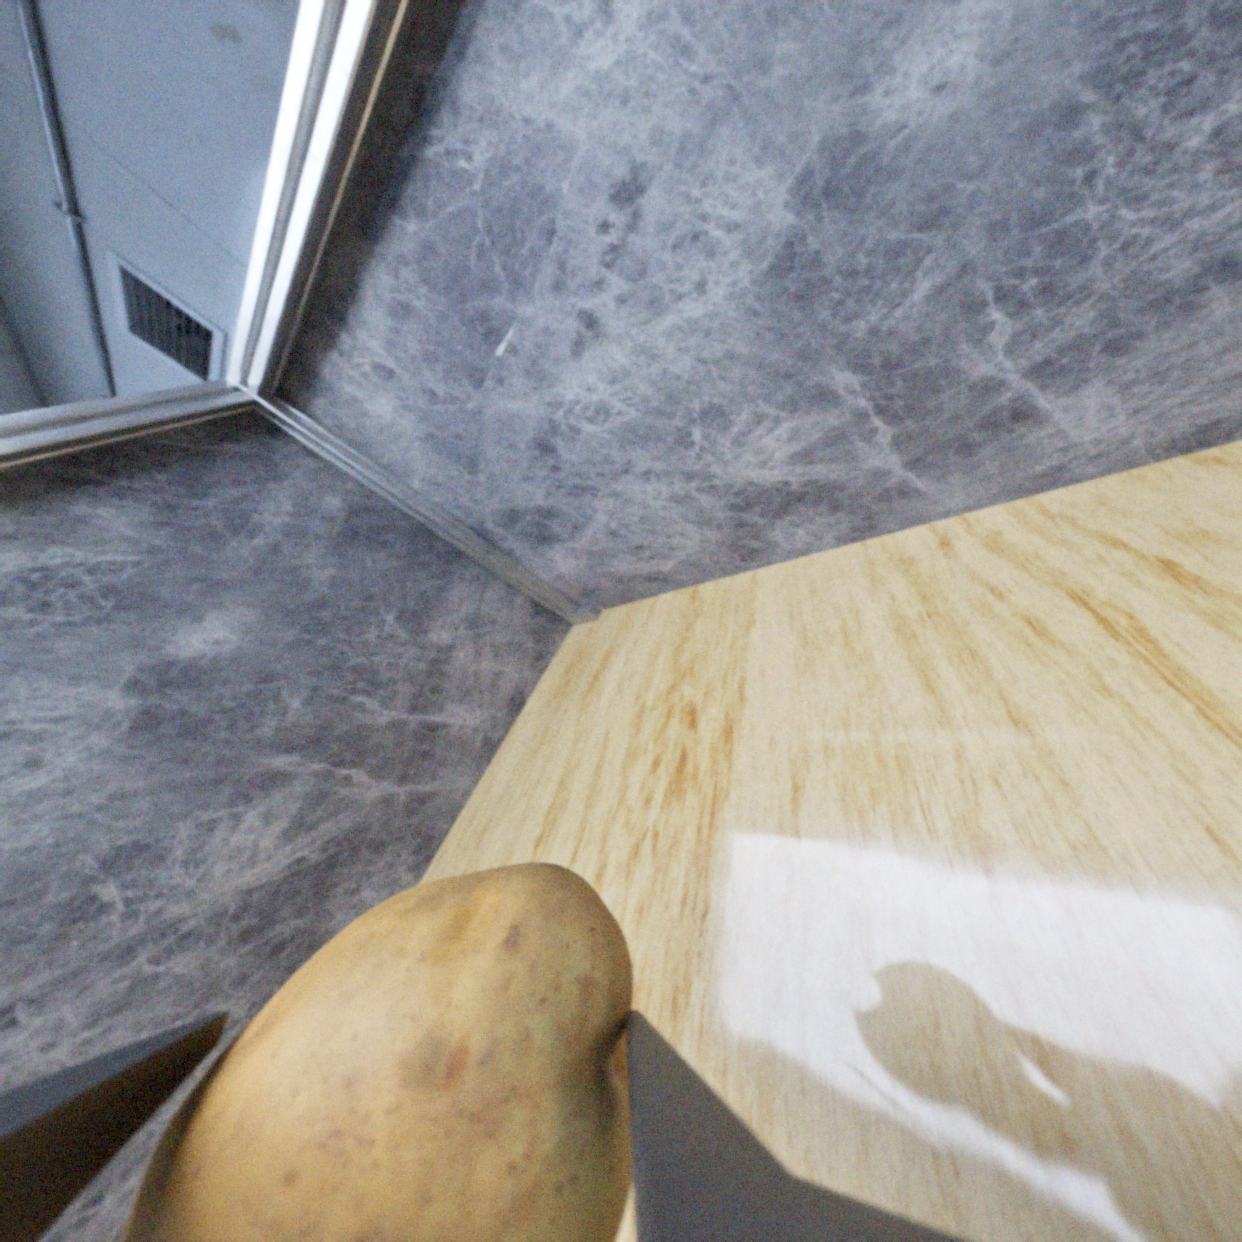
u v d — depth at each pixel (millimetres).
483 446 417
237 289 1035
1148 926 140
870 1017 159
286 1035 63
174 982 258
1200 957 130
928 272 231
